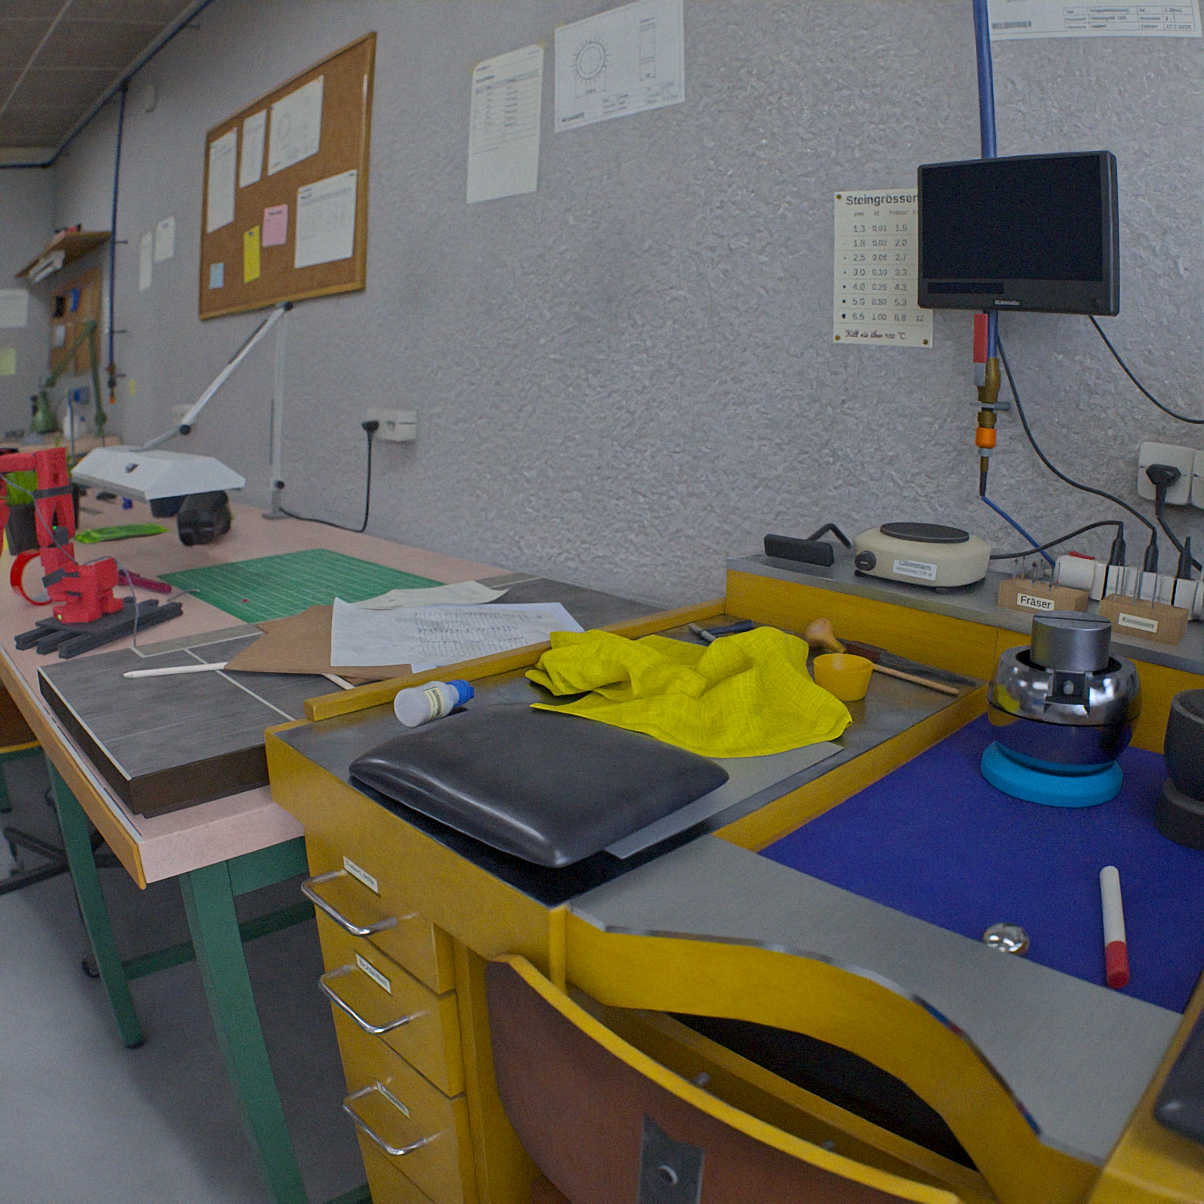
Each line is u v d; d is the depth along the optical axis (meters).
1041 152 0.953
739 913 0.507
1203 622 0.861
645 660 0.864
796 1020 0.482
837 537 1.154
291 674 0.988
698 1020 0.586
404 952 0.685
